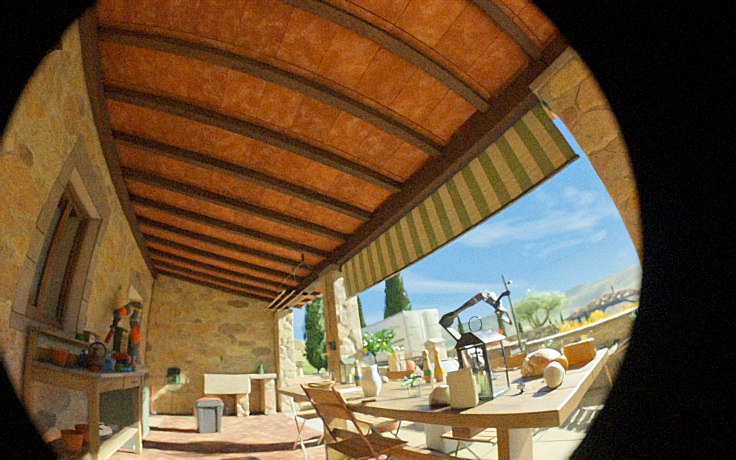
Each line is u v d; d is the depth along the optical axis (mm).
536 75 1117
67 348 1603
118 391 2154
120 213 2843
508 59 1226
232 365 5182
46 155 1155
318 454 2253
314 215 3084
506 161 1463
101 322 2418
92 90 1446
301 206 2959
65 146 1365
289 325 5723
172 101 1812
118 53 1397
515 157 1396
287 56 1510
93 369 1342
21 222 1005
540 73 1087
